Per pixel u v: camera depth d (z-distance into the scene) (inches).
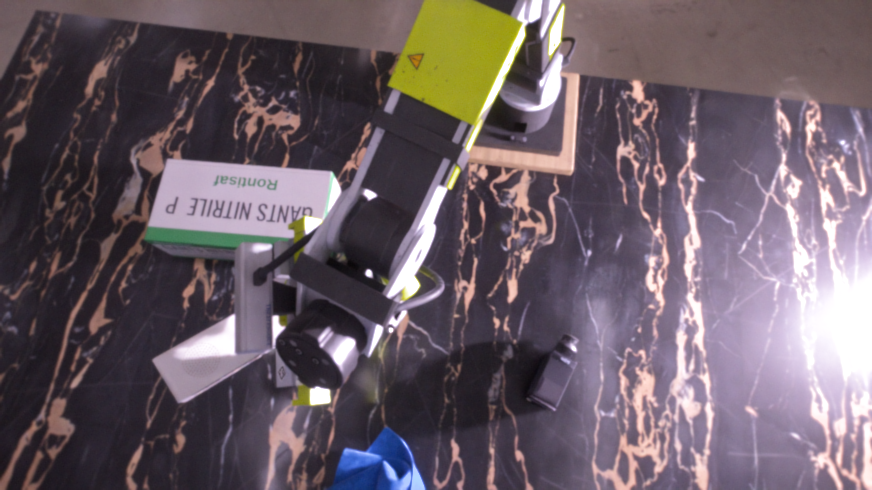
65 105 30.84
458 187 29.12
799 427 24.89
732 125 30.54
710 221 28.48
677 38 69.67
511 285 27.21
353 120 30.56
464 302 26.90
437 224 28.36
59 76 31.53
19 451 24.41
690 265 27.62
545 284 27.24
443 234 28.16
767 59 68.57
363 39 69.43
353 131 30.31
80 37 32.52
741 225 28.40
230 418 24.94
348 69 31.78
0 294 26.95
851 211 28.71
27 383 25.45
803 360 25.96
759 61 68.45
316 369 13.89
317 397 17.31
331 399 25.25
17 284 27.14
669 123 30.57
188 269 27.45
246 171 26.13
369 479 23.48
